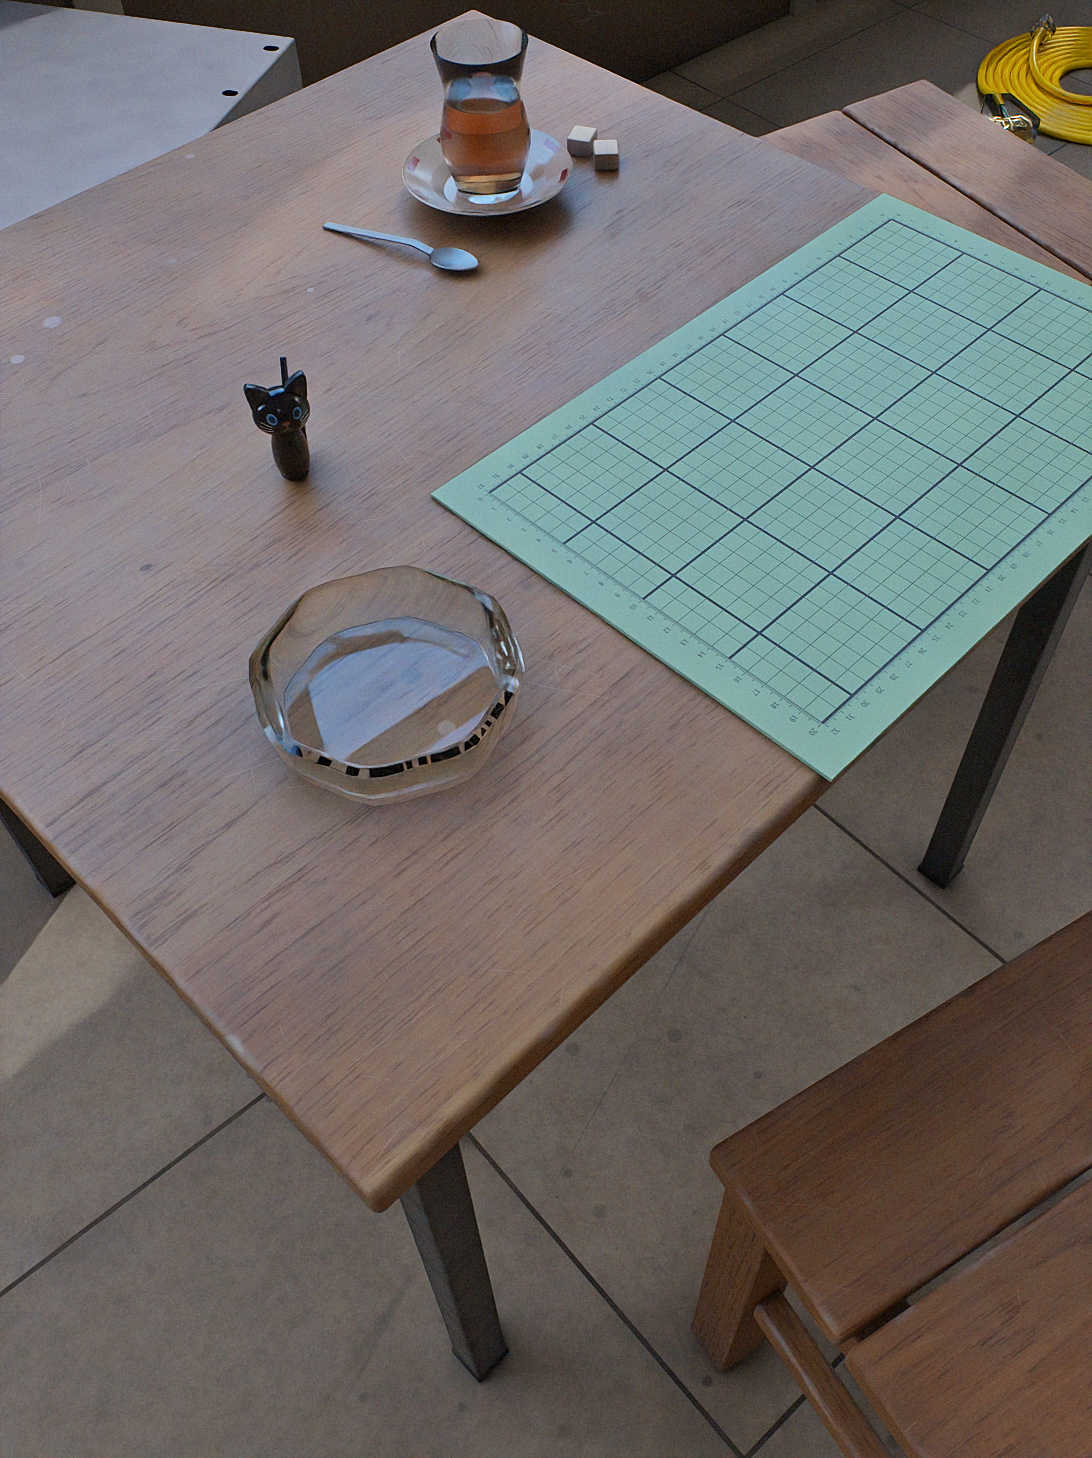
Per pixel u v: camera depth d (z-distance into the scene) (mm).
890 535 601
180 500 631
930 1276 570
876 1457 674
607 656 564
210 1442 829
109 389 684
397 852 506
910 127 1151
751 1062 974
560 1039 471
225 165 817
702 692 551
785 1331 711
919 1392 540
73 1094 972
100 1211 919
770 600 578
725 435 646
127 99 1038
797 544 599
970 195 1087
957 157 1119
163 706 553
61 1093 973
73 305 730
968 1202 587
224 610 586
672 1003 1005
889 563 590
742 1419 830
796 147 1135
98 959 1040
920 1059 628
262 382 684
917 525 604
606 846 505
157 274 746
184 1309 878
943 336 690
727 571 589
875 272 726
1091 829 1091
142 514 625
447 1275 652
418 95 864
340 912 491
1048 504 611
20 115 1027
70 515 626
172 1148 945
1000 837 1089
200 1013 470
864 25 1965
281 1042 459
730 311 708
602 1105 957
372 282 737
